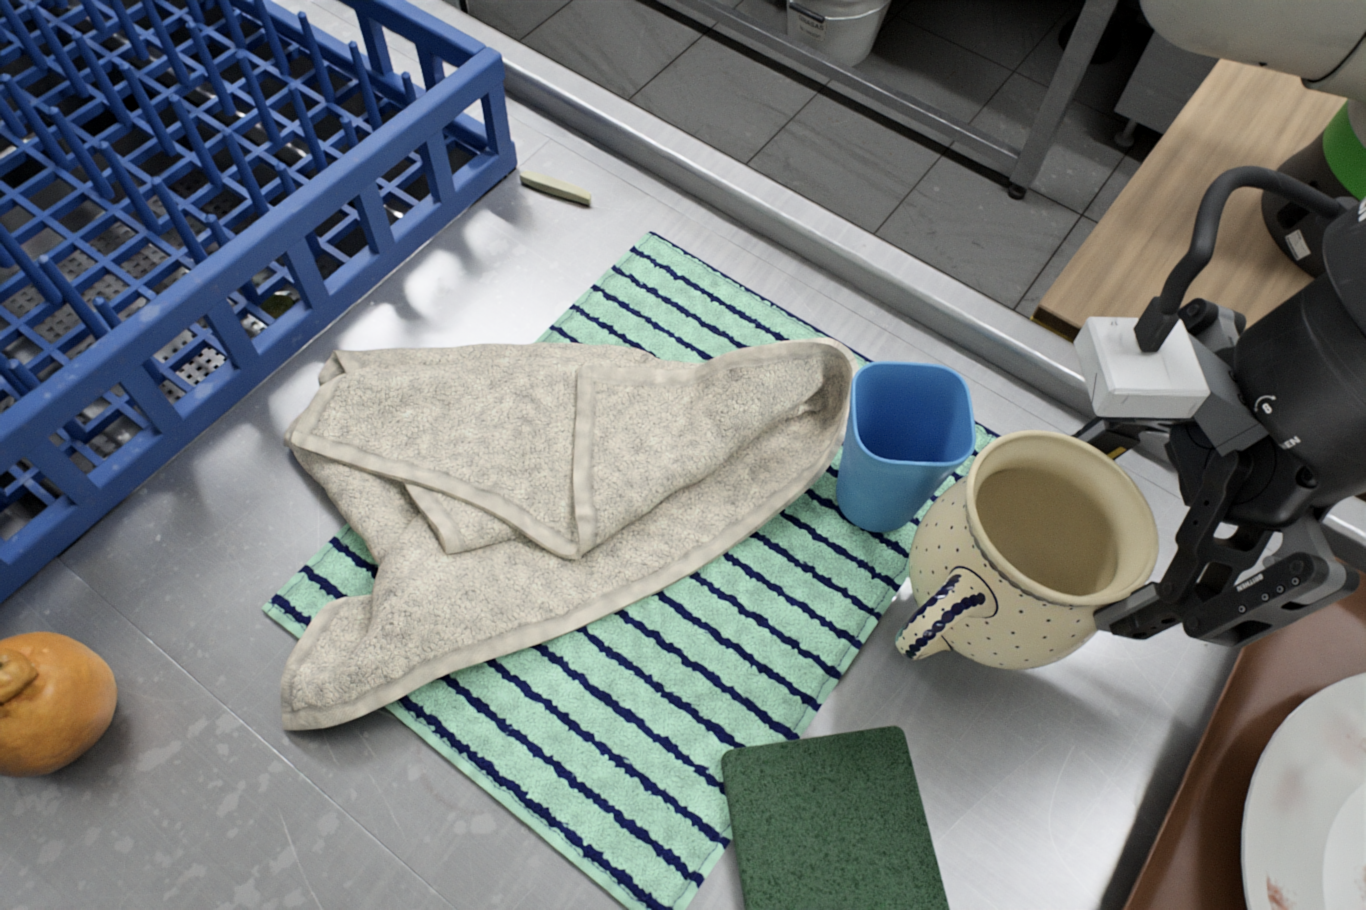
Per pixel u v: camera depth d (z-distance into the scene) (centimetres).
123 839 49.6
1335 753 52.4
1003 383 65.7
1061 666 56.0
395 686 51.2
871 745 52.1
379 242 65.6
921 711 54.4
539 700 53.5
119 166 63.5
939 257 187.5
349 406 58.9
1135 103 190.9
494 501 55.9
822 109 207.0
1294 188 35.8
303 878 49.0
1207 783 52.7
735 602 56.7
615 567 57.1
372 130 73.8
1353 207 34.3
